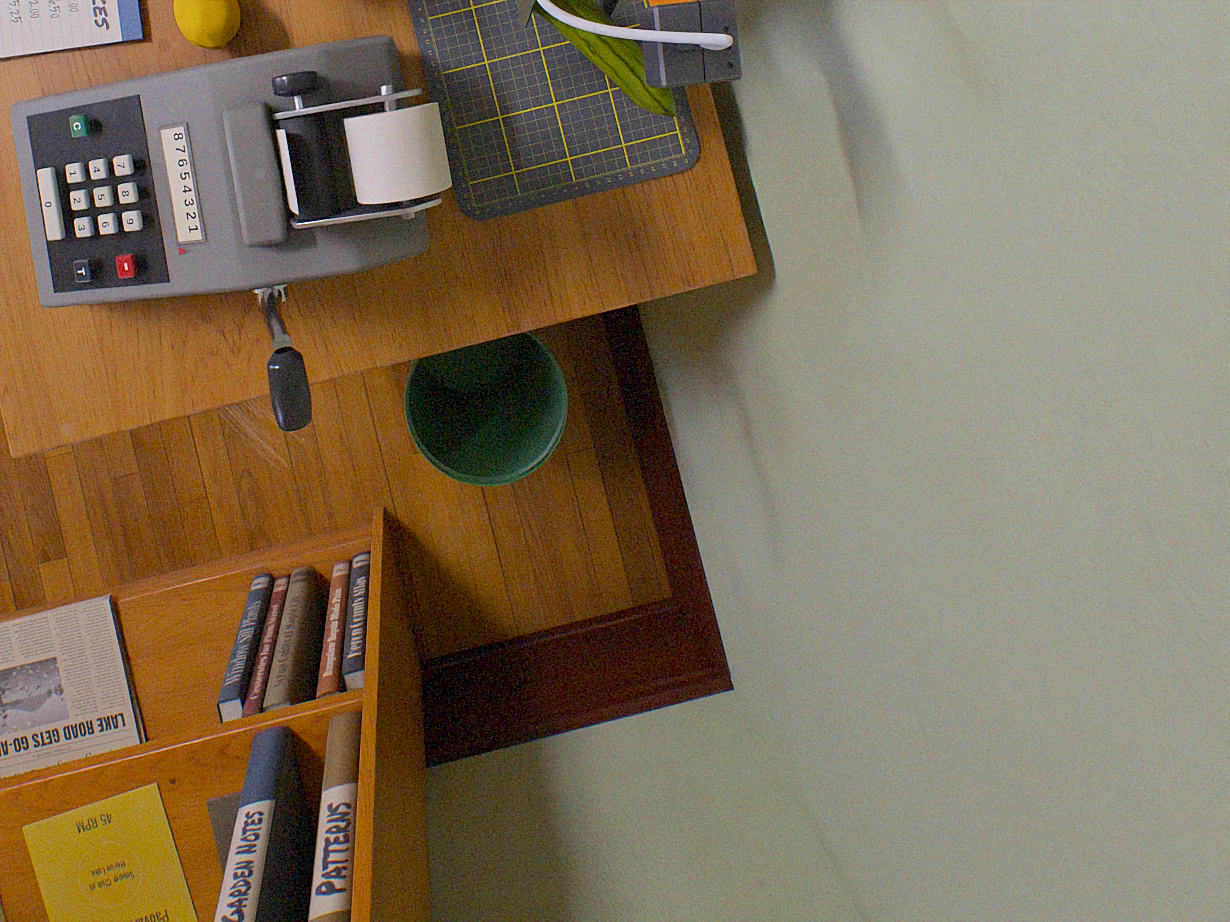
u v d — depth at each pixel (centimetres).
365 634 111.0
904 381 52.2
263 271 53.9
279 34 66.2
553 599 139.1
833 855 91.9
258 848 80.9
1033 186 37.1
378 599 114.1
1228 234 28.6
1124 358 34.4
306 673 112.2
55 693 128.8
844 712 77.4
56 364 65.3
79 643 129.0
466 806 111.8
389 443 139.9
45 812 96.1
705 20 37.5
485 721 123.3
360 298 65.5
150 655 130.4
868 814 77.7
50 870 95.7
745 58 63.9
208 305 65.4
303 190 50.7
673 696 120.6
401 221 55.3
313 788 96.2
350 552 131.0
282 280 53.9
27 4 65.6
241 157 51.9
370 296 65.5
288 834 87.2
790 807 100.7
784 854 95.4
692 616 129.3
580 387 140.3
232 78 54.3
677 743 113.5
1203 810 36.1
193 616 130.6
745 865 95.3
